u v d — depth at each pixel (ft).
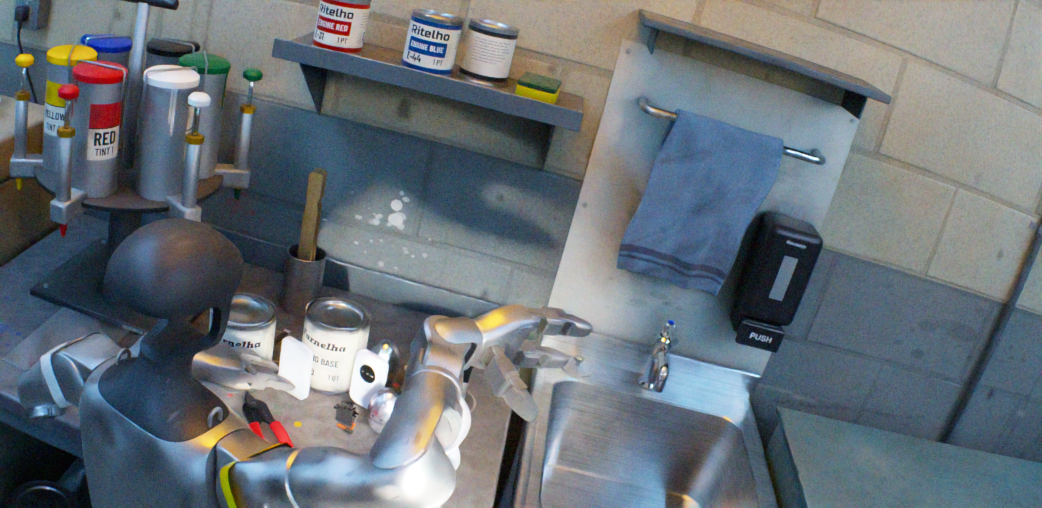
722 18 4.559
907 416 5.425
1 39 4.980
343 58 4.173
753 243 5.035
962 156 4.691
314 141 5.074
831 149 4.759
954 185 4.774
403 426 2.365
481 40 4.334
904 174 4.781
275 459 2.454
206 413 2.591
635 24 4.625
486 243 5.224
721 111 4.746
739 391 5.383
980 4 4.315
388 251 5.311
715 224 4.725
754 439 4.953
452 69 4.624
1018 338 5.115
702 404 5.215
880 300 5.115
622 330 5.345
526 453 4.296
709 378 5.365
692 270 4.832
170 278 2.298
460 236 5.222
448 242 5.245
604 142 4.888
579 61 4.738
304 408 4.111
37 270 4.518
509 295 5.350
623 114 4.813
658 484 5.346
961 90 4.536
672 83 4.714
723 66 4.664
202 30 4.855
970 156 4.685
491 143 4.980
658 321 5.297
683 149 4.589
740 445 4.953
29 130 4.613
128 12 4.842
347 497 2.307
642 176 4.945
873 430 5.034
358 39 4.305
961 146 4.668
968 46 4.426
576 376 5.164
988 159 4.676
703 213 4.689
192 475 2.462
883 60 4.536
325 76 4.870
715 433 5.181
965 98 4.551
